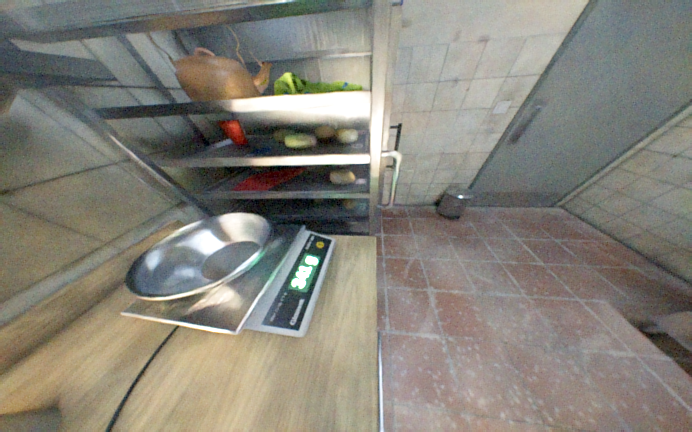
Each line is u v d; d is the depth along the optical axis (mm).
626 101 1054
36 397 269
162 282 291
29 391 275
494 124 1225
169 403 256
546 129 1219
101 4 235
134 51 424
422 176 1647
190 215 619
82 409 256
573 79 993
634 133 1193
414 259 1339
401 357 844
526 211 1779
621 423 648
